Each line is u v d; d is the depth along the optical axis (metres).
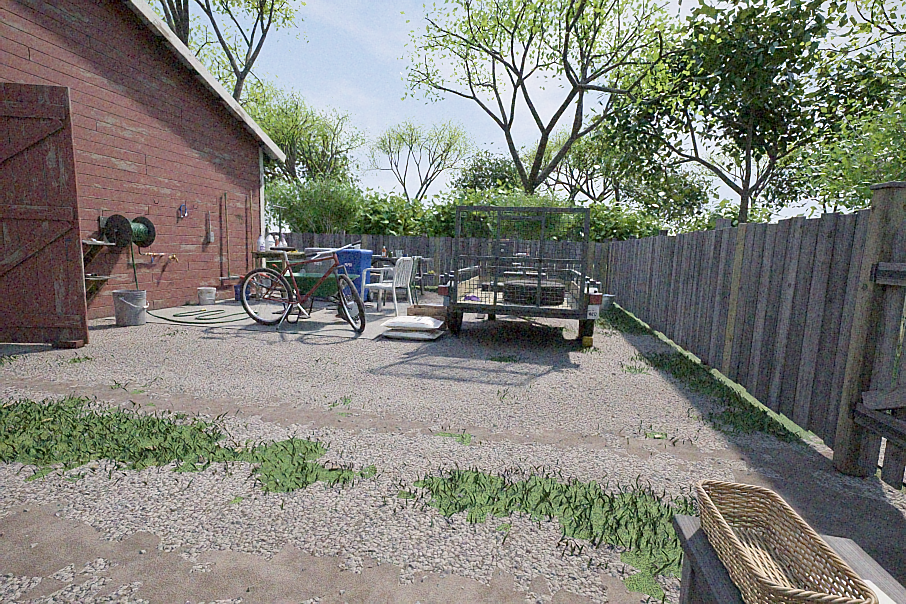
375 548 1.409
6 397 2.589
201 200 6.557
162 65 5.787
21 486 1.696
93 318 5.080
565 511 1.643
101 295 5.154
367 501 1.658
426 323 4.527
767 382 2.785
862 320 1.953
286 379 3.101
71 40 4.698
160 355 3.619
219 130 6.838
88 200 4.949
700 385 3.325
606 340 4.916
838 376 2.151
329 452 2.039
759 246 2.988
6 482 1.717
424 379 3.221
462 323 5.685
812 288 2.391
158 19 5.392
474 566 1.345
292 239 10.877
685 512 1.671
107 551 1.361
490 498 1.709
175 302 6.196
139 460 1.916
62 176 3.654
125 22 5.268
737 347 3.215
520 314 4.118
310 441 2.144
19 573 1.266
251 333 4.599
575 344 4.642
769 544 0.818
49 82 4.514
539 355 4.098
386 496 1.697
